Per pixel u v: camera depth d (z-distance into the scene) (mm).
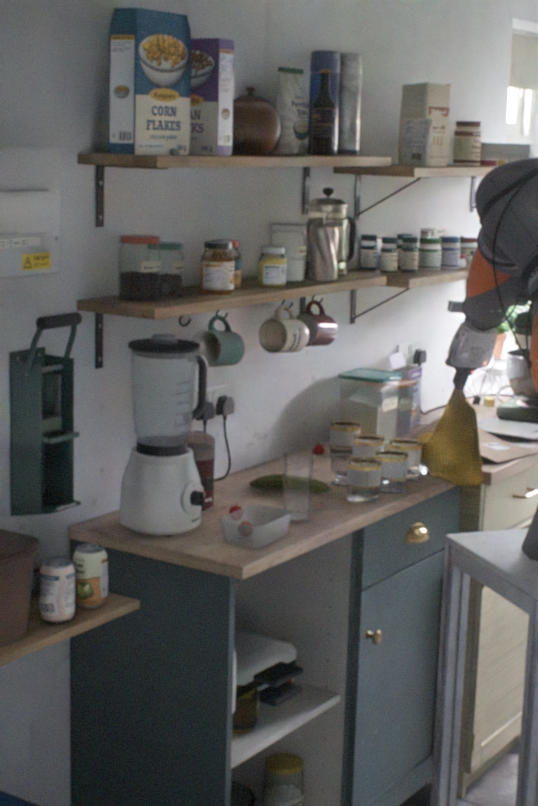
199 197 3143
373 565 3145
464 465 3390
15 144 2633
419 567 3348
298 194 3488
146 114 2734
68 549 2918
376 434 3436
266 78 3305
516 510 3717
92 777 2975
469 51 4186
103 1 2787
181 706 2807
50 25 2669
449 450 3376
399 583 3268
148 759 2878
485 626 3595
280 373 3526
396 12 3785
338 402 3792
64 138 2745
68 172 2767
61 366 2743
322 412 3727
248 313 3370
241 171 3268
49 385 2773
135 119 2707
